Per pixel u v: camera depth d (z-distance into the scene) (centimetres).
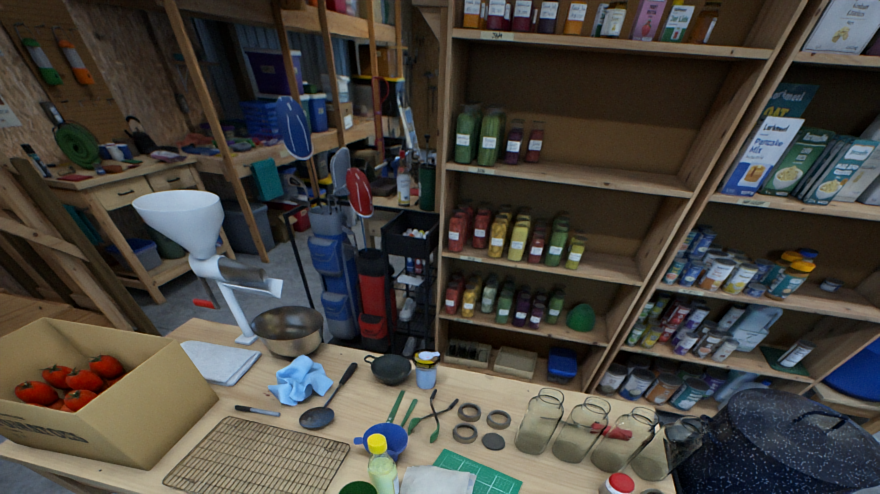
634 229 169.3
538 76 136.7
